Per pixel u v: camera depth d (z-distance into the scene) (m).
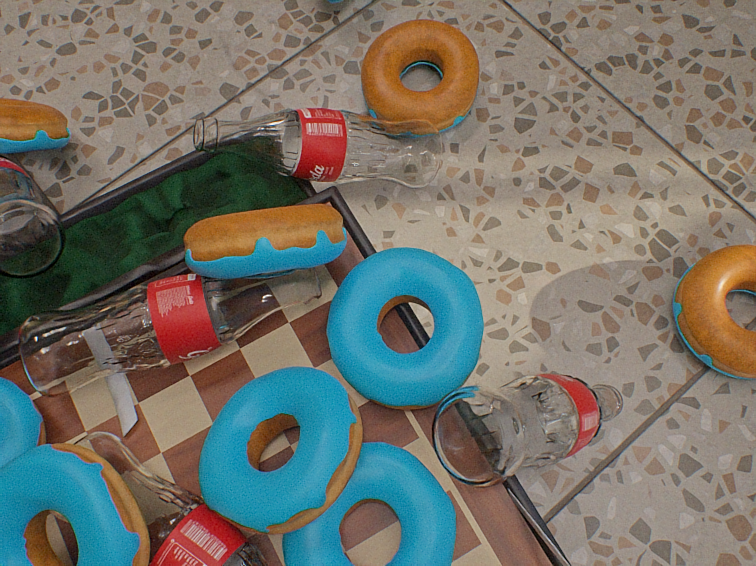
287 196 0.569
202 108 0.629
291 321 0.491
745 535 0.500
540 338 0.552
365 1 0.665
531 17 0.654
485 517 0.445
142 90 0.636
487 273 0.571
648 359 0.544
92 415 0.472
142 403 0.474
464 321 0.445
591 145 0.608
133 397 0.476
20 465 0.377
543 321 0.556
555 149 0.607
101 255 0.567
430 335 0.554
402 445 0.461
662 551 0.498
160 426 0.469
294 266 0.428
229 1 0.668
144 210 0.569
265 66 0.642
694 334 0.520
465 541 0.441
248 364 0.482
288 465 0.398
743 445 0.521
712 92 0.623
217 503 0.401
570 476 0.516
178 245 0.559
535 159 0.605
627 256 0.573
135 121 0.626
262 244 0.415
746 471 0.515
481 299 0.563
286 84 0.635
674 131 0.611
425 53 0.614
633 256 0.573
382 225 0.587
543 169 0.601
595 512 0.507
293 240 0.420
